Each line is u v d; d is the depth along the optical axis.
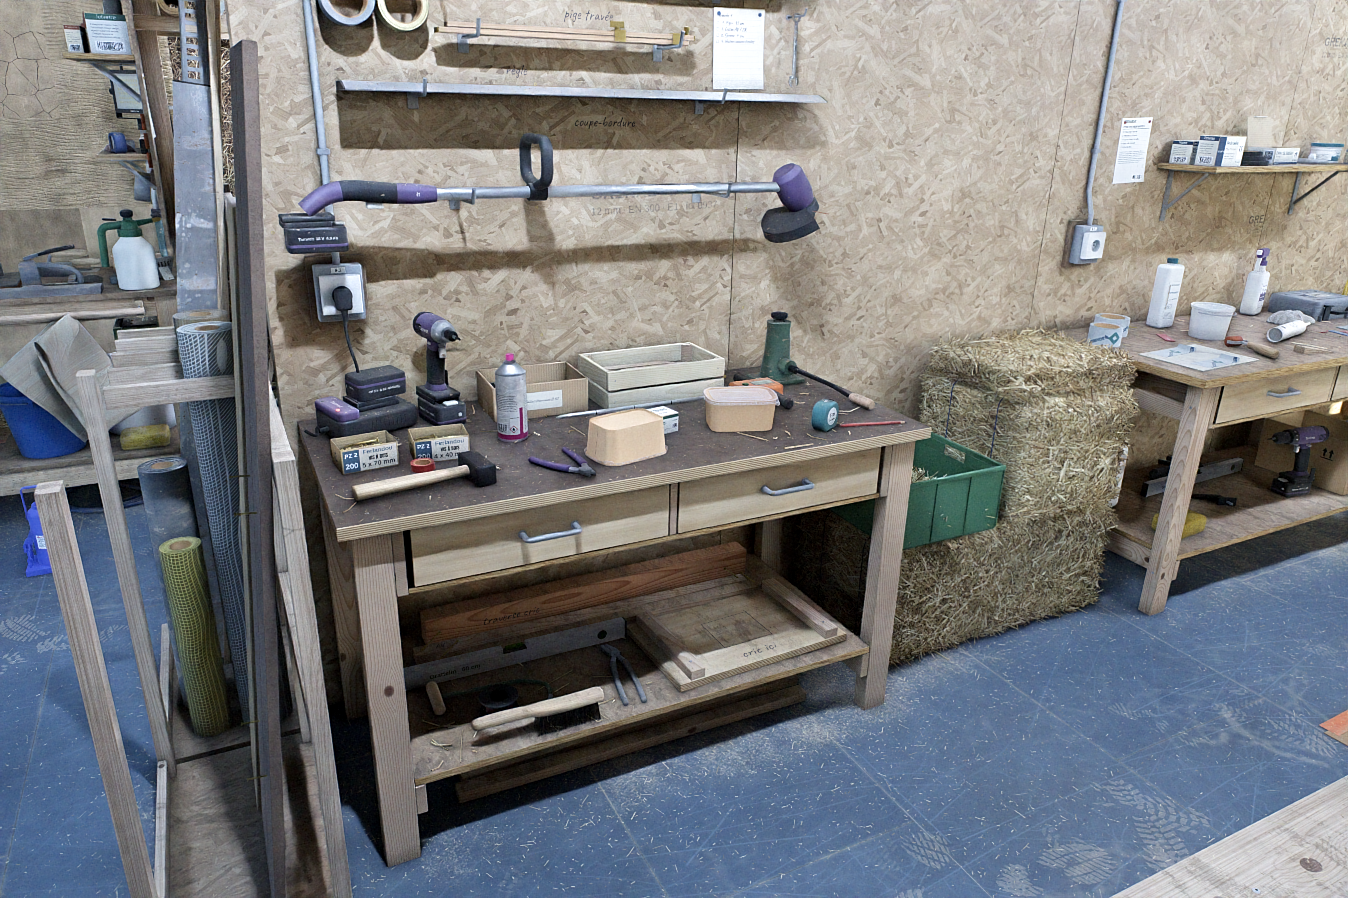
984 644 2.783
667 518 1.965
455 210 2.157
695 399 2.300
